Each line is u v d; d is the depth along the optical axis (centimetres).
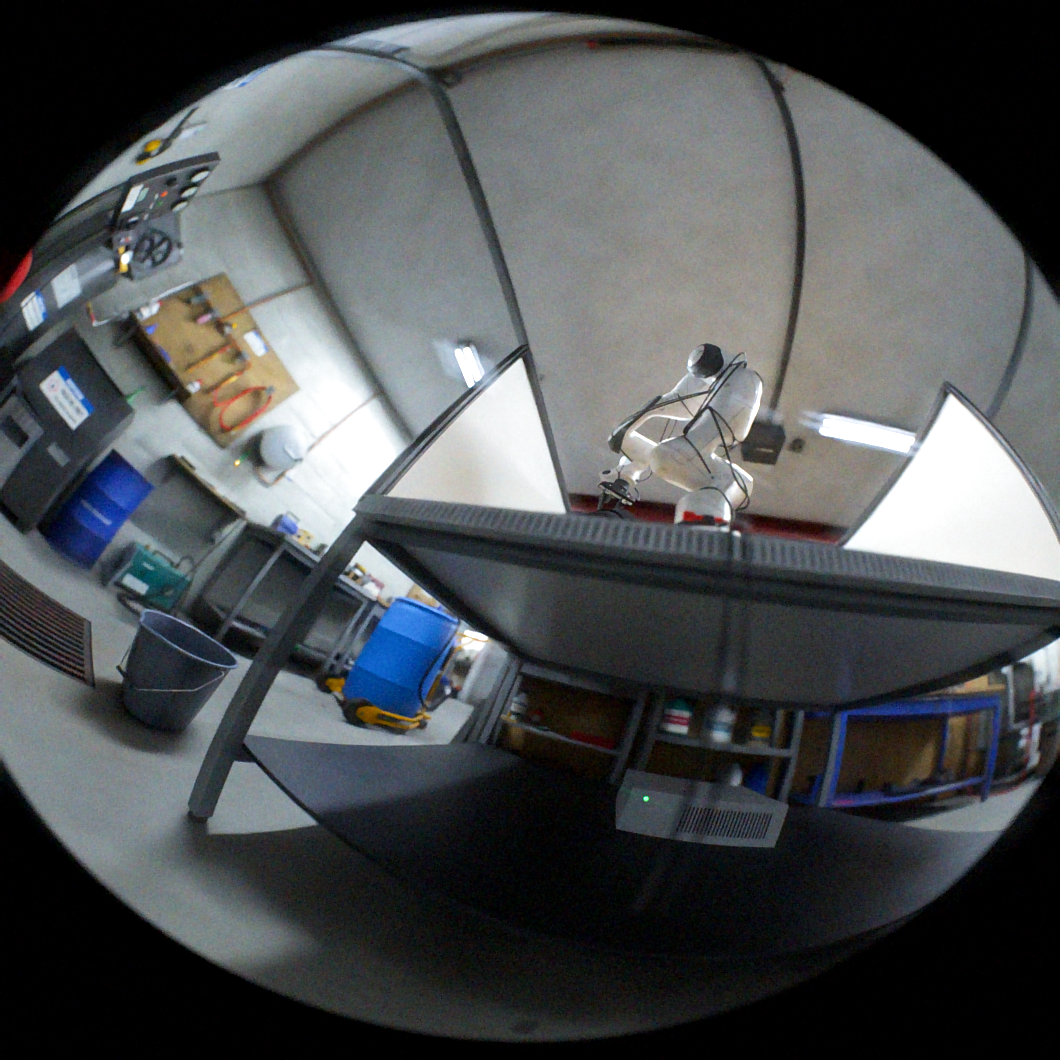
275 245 126.9
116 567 85.1
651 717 172.3
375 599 233.2
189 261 81.9
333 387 225.9
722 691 108.9
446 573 74.4
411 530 52.3
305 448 199.7
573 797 73.1
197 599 146.1
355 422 256.6
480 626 107.0
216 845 17.1
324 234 137.1
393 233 136.7
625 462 105.2
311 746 47.4
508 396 109.6
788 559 29.3
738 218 84.0
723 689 104.6
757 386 56.0
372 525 55.9
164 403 110.9
